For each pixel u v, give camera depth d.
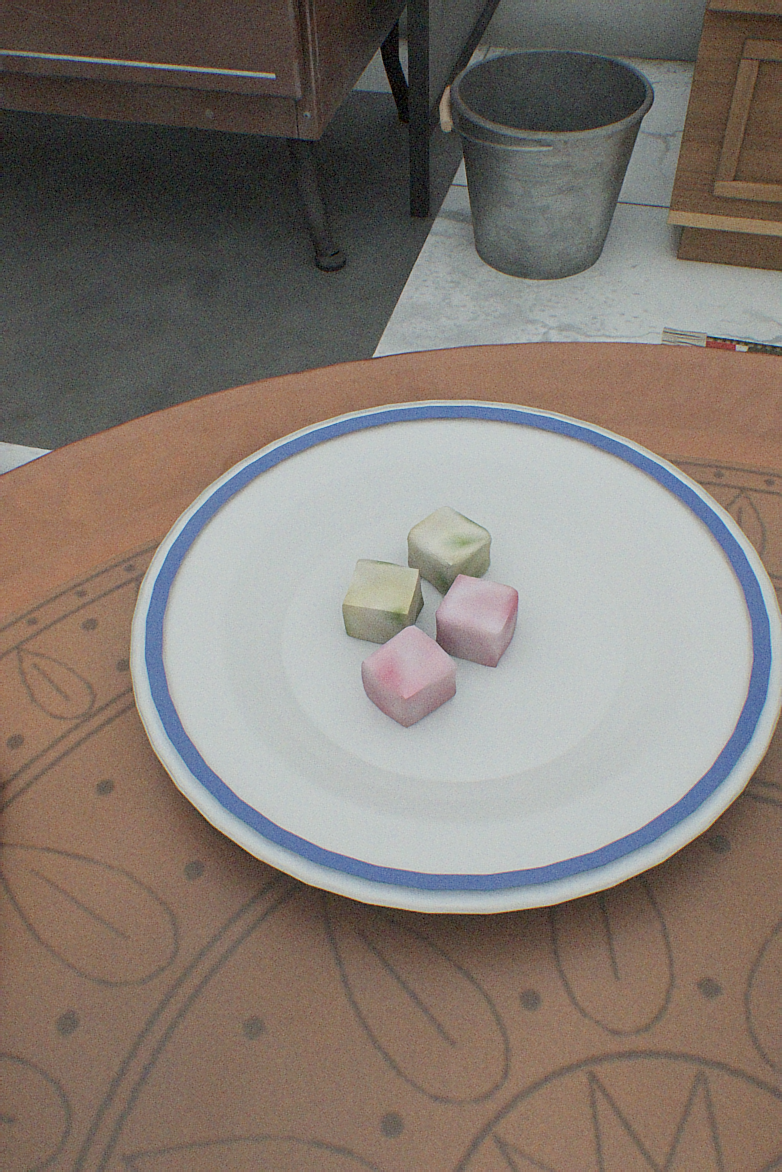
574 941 0.316
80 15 1.142
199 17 1.110
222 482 0.424
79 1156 0.281
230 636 0.379
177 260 1.358
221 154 1.546
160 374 1.200
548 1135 0.281
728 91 1.146
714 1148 0.278
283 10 1.082
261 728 0.352
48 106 1.263
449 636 0.372
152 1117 0.287
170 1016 0.304
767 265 1.307
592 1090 0.288
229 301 1.293
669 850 0.312
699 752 0.337
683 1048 0.295
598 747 0.351
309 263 1.345
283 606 0.398
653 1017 0.301
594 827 0.321
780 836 0.337
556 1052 0.295
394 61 1.530
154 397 1.172
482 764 0.351
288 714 0.363
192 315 1.276
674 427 0.467
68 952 0.318
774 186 1.202
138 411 1.157
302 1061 0.295
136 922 0.324
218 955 0.316
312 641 0.387
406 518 0.428
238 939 0.319
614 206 1.278
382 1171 0.276
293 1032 0.300
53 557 0.426
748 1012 0.301
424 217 1.410
